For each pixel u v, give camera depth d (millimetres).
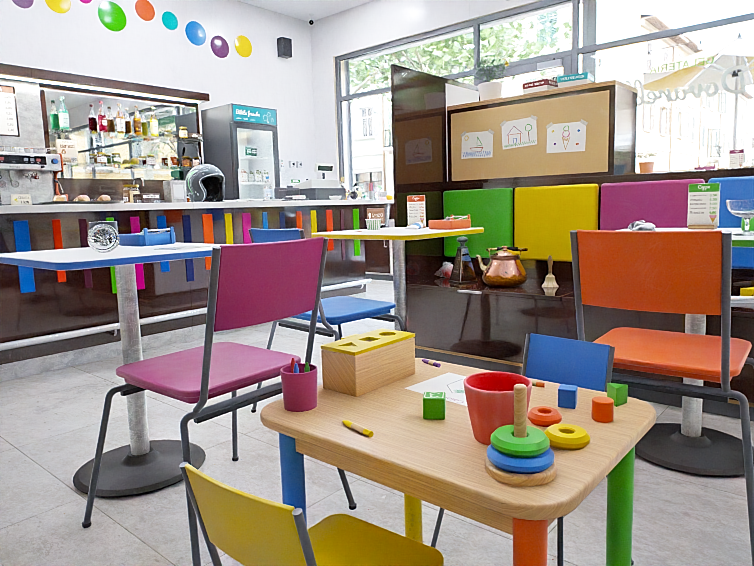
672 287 1312
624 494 1057
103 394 2738
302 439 988
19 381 2995
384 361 1207
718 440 1942
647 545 1421
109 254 1654
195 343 3736
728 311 1268
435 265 3469
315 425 1006
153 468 1859
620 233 1338
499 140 3251
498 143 3257
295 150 7308
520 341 2749
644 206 2716
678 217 2626
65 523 1602
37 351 3118
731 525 1496
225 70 6459
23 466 1976
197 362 1562
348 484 1630
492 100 3253
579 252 1424
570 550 1410
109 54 5479
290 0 6578
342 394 1168
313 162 7555
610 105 2838
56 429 2308
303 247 1390
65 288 3208
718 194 1977
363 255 5092
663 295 1330
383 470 870
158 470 1849
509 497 741
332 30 7128
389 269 6447
